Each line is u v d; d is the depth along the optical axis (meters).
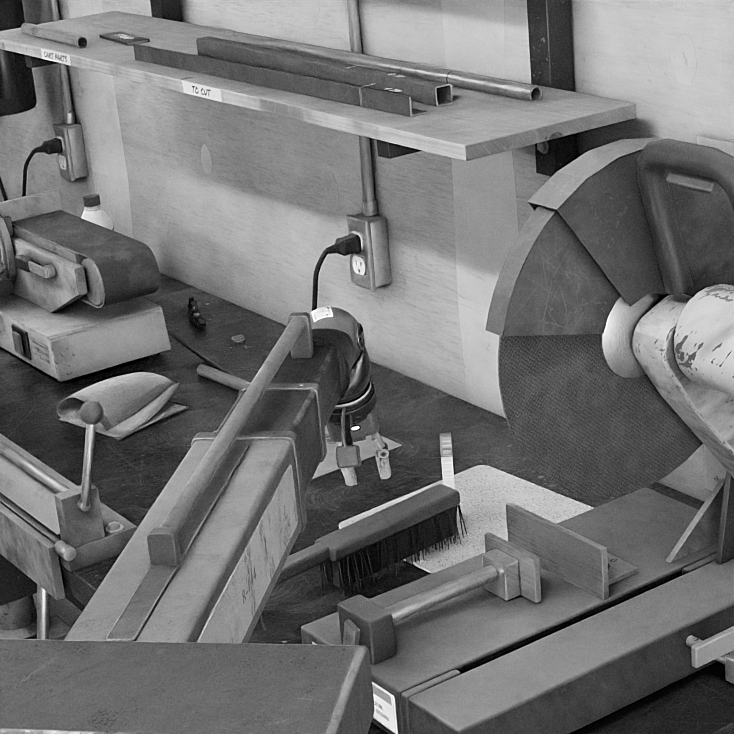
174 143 3.224
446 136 2.009
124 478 2.475
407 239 2.667
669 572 1.918
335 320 1.916
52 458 2.566
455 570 1.964
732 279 1.820
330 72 2.348
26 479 2.334
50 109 3.652
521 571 1.879
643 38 2.120
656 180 1.673
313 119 2.211
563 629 1.819
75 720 0.987
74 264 2.828
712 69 2.038
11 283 2.973
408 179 2.622
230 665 1.031
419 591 1.924
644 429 1.828
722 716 1.775
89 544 2.216
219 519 1.420
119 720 0.983
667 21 2.078
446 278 2.609
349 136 2.725
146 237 3.430
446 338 2.652
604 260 1.709
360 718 1.016
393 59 2.484
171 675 1.026
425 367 2.722
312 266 2.926
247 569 1.403
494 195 2.454
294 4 2.754
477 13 2.375
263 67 2.496
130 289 2.816
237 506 1.441
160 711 0.989
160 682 1.019
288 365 1.792
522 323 1.680
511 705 1.690
